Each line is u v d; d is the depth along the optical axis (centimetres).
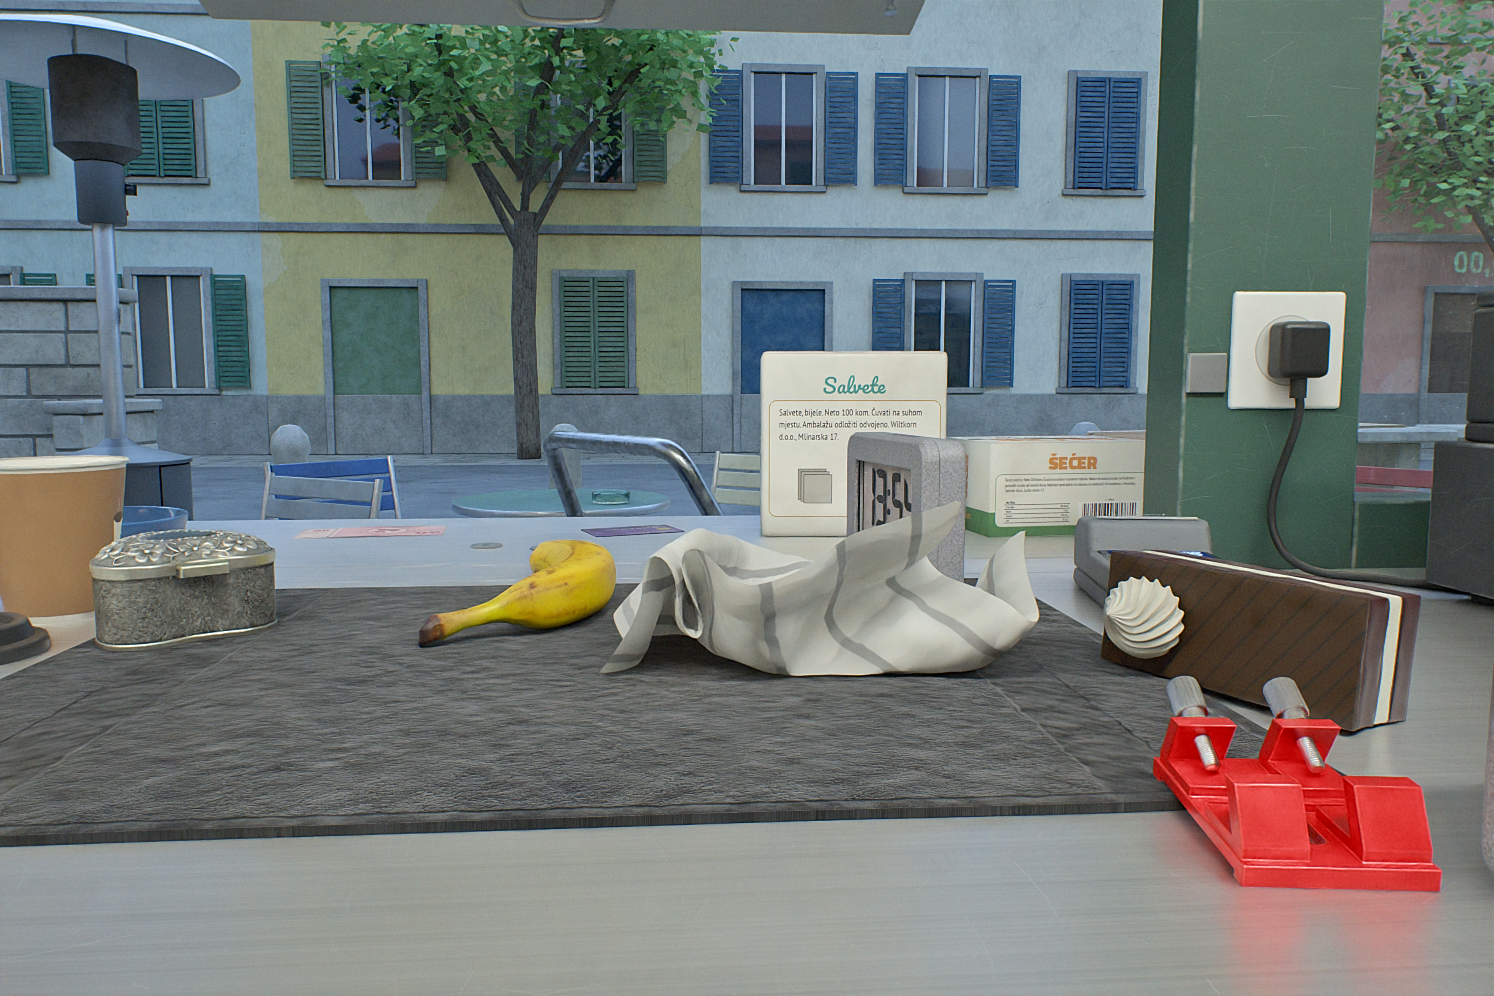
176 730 41.1
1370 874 28.7
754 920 27.2
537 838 32.1
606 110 1419.3
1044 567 79.8
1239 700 46.1
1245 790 29.6
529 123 1397.1
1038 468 95.2
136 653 52.9
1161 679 48.1
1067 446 95.4
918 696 45.5
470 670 49.7
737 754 38.3
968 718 42.5
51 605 61.0
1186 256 76.6
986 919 27.2
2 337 577.7
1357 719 41.0
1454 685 48.4
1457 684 48.5
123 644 53.1
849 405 94.2
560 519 108.6
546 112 1538.1
